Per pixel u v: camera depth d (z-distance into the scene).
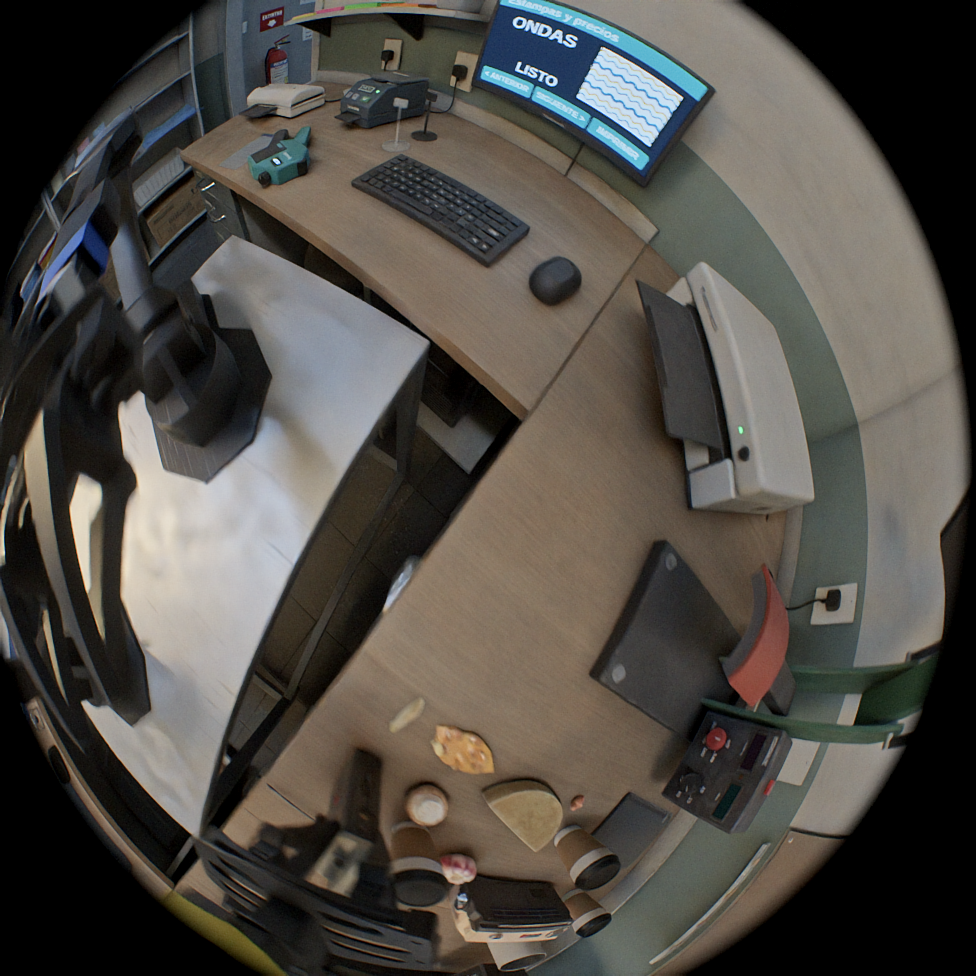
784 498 0.324
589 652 0.340
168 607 0.256
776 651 0.166
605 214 0.560
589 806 0.289
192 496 0.297
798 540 0.455
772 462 0.299
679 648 0.338
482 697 0.302
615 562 0.373
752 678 0.164
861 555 0.255
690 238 0.495
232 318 0.355
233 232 0.635
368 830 0.144
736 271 0.461
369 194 0.413
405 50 0.402
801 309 0.374
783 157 0.181
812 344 0.395
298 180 0.394
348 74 0.500
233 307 0.358
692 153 0.339
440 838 0.242
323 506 0.342
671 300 0.401
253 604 0.295
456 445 0.825
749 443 0.308
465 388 0.626
